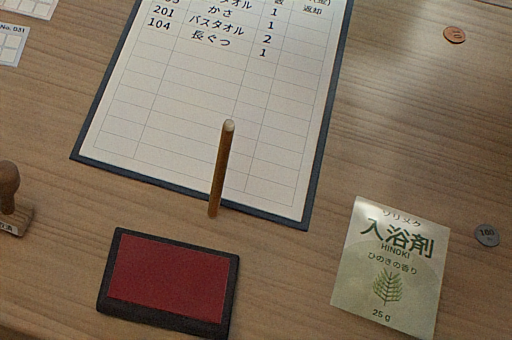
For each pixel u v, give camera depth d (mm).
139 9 876
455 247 726
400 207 748
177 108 799
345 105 816
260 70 832
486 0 912
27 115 794
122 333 668
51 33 859
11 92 810
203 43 851
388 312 681
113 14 878
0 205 705
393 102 821
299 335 672
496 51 867
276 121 795
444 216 745
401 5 902
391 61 853
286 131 788
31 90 813
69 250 710
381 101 821
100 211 734
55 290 688
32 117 793
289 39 859
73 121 792
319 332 675
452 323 684
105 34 861
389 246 716
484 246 728
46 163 763
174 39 853
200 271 687
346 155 780
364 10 895
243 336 670
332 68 837
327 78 829
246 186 749
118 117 790
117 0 891
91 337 665
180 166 760
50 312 676
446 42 872
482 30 884
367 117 808
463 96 829
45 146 774
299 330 675
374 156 781
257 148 775
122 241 701
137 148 770
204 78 823
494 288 704
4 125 786
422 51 863
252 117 796
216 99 808
